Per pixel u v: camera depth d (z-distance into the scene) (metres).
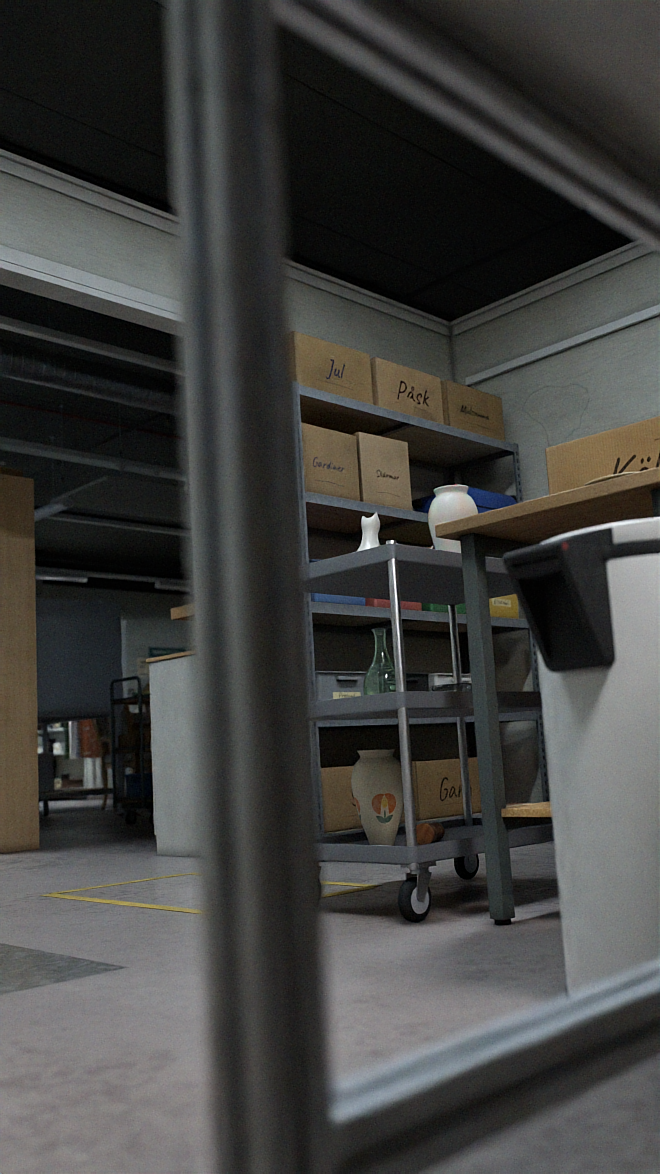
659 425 2.460
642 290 4.773
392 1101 0.499
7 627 5.334
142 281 4.197
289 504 0.510
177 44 0.548
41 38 4.439
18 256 3.800
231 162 0.517
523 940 2.057
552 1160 0.966
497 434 5.039
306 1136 0.464
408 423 4.595
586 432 4.943
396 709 2.387
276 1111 0.449
